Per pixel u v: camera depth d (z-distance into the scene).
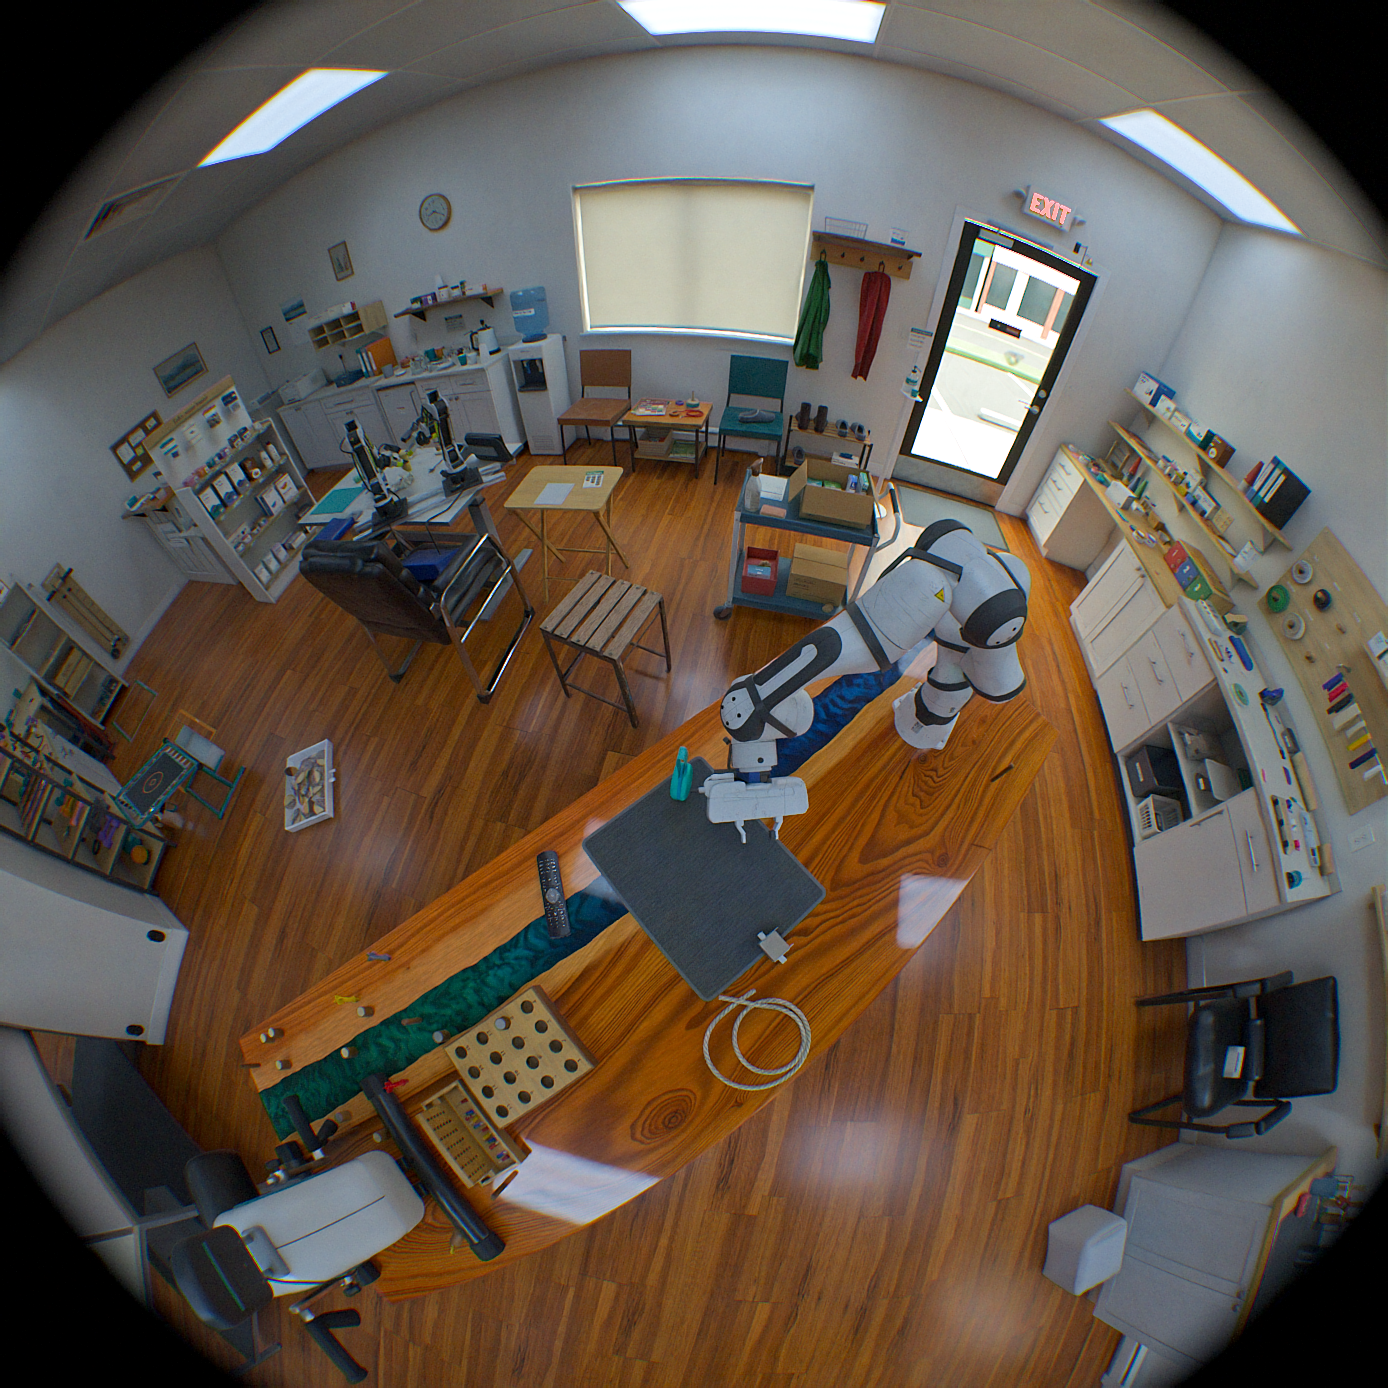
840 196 1.590
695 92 1.109
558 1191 0.531
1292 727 0.972
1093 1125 0.951
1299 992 0.537
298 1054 0.583
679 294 2.395
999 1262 0.661
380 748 1.840
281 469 2.228
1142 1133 0.852
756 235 1.961
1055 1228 0.675
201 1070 0.807
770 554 2.327
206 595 2.474
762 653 2.212
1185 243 0.878
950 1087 1.166
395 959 0.762
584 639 1.588
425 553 1.769
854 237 1.696
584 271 2.298
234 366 2.268
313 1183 0.281
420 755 1.837
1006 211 1.339
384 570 1.232
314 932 1.340
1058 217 1.203
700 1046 0.730
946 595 0.549
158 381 1.505
